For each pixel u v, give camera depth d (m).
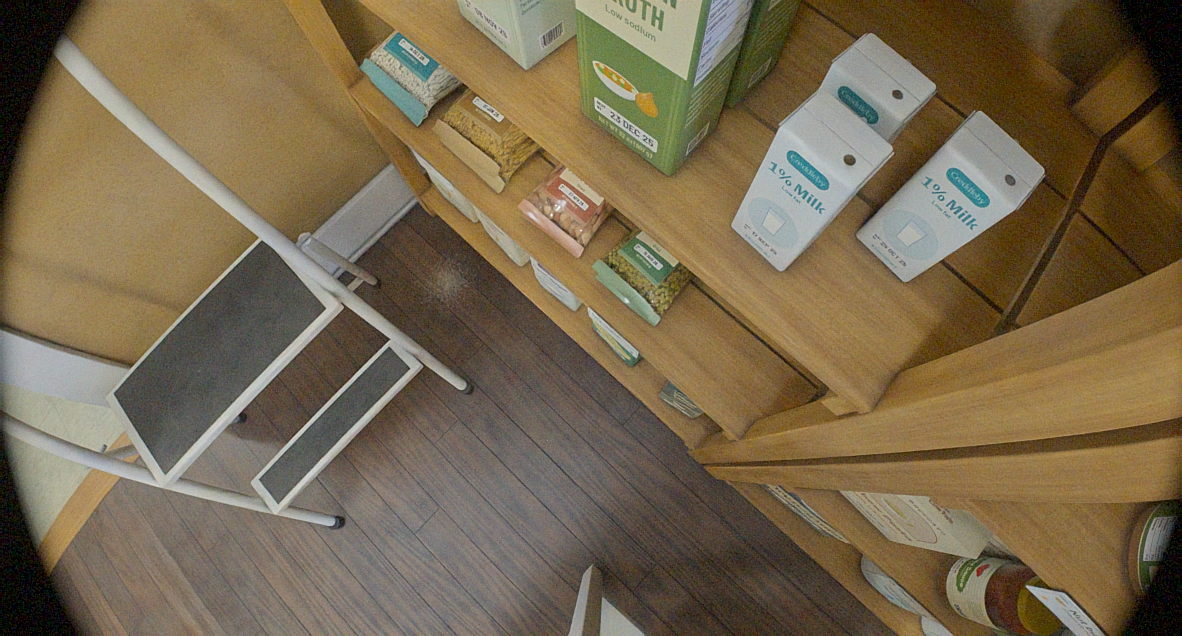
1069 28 0.418
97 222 0.750
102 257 0.795
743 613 1.107
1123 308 0.174
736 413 0.732
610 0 0.291
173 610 1.109
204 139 0.822
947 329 0.370
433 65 0.811
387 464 1.203
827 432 0.443
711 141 0.414
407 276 1.327
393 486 1.189
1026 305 0.374
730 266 0.385
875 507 0.629
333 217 1.198
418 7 0.457
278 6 0.769
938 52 0.438
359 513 1.173
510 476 1.193
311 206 1.130
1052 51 0.449
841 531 0.688
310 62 0.888
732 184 0.403
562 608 1.116
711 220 0.396
